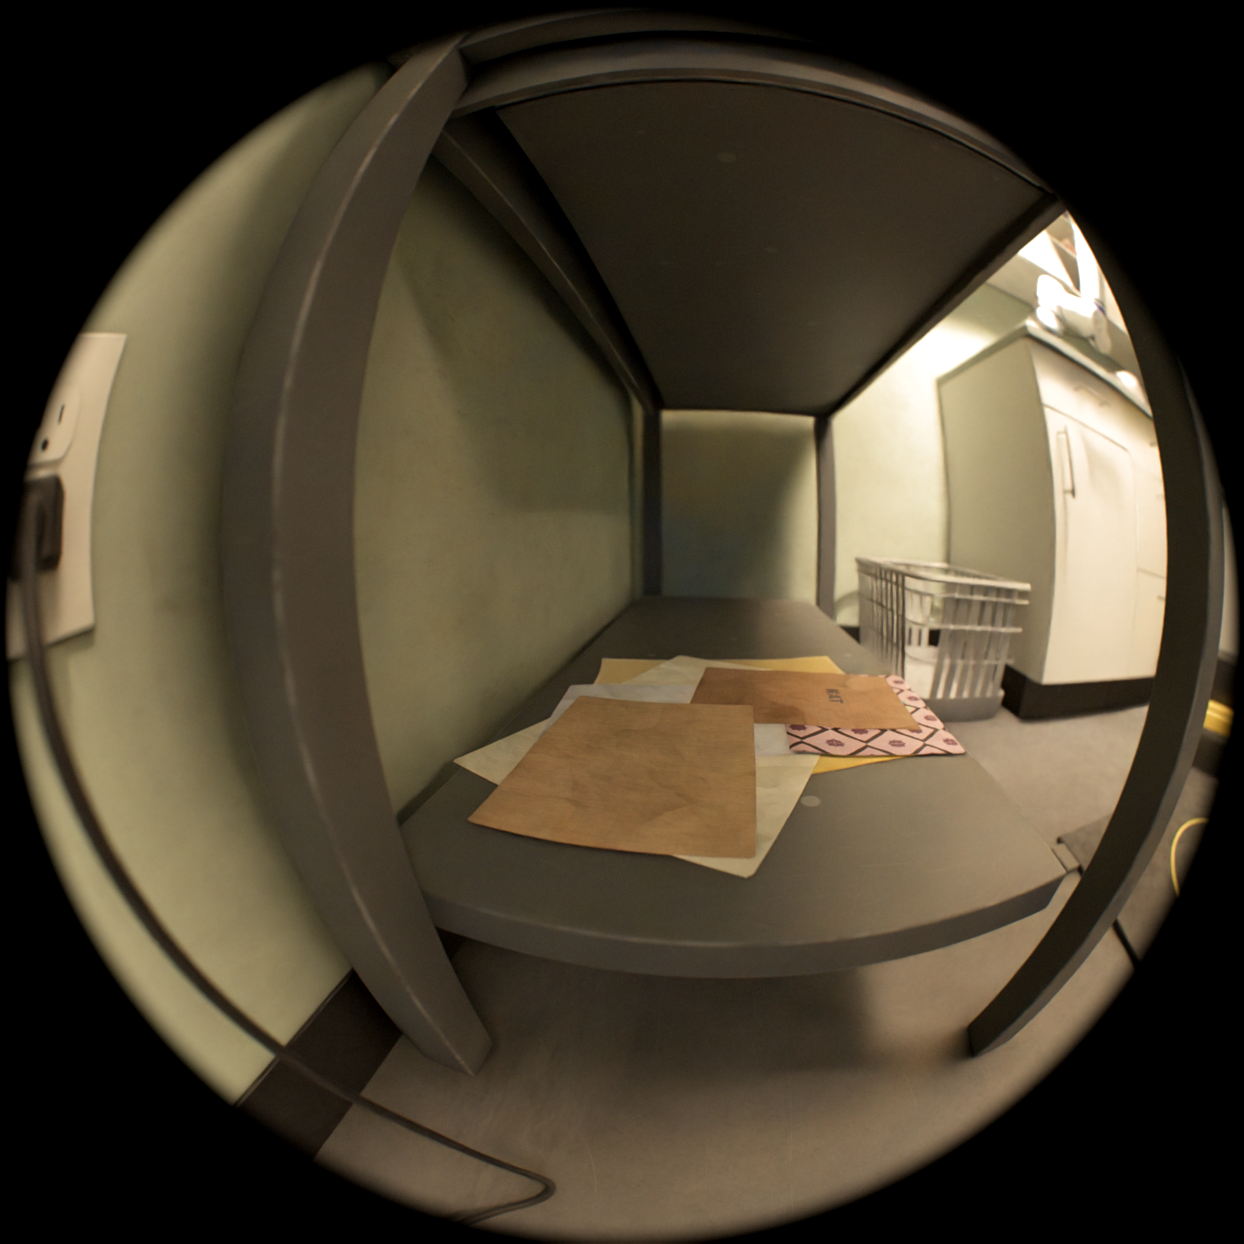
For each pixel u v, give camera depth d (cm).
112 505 7.2
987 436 82.2
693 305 49.4
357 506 24.5
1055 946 11.1
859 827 23.8
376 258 12.1
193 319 8.1
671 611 96.2
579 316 50.2
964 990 20.0
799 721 39.1
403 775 29.9
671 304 49.6
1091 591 57.8
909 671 112.8
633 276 41.9
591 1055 22.6
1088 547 56.3
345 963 19.1
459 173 17.8
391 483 27.6
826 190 19.9
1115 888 7.8
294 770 13.1
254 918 13.2
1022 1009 10.3
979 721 76.3
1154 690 9.2
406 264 22.5
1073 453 53.1
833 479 104.2
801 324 50.8
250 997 10.0
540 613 57.7
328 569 14.2
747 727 38.7
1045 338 46.1
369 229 10.8
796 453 120.5
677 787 30.2
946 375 96.2
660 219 29.3
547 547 59.1
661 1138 13.7
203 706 13.3
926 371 104.7
